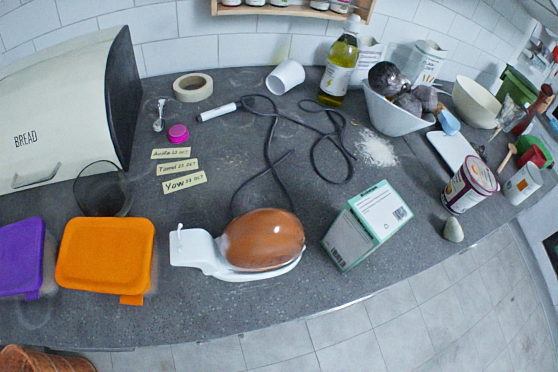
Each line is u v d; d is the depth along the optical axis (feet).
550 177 2.070
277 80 1.763
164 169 1.323
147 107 1.625
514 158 2.047
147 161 1.344
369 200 0.904
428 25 2.043
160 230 1.119
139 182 1.255
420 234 1.296
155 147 1.413
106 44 1.066
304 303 1.017
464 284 4.181
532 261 4.400
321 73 2.191
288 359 3.208
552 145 3.545
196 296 0.971
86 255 0.761
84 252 0.765
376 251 1.205
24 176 0.995
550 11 0.971
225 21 1.688
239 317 0.947
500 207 1.537
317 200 1.343
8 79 0.855
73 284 0.675
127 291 0.714
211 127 1.567
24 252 0.711
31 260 0.704
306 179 1.417
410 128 1.552
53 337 0.692
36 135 0.925
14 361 1.310
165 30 1.584
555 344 3.006
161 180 1.283
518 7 1.744
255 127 1.616
